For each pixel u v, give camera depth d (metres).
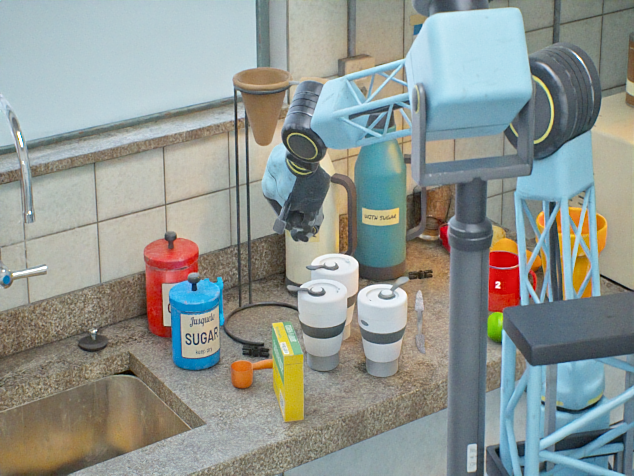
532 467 1.853
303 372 2.602
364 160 2.904
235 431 2.419
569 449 1.987
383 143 2.893
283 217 2.391
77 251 2.721
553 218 1.991
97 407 2.671
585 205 2.018
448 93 1.730
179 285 2.638
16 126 2.362
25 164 2.354
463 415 1.885
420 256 3.063
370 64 2.976
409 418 2.547
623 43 3.439
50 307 2.701
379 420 2.507
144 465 2.327
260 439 2.394
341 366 2.622
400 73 3.072
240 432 2.415
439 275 2.975
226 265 2.910
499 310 2.808
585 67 1.982
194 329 2.590
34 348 2.701
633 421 1.988
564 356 1.818
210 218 2.876
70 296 2.720
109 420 2.688
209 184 2.856
